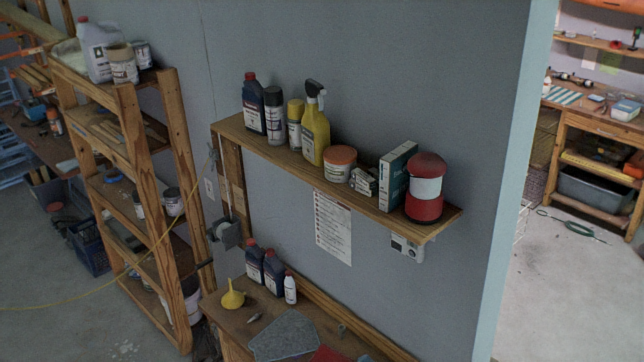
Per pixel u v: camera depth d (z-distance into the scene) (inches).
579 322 134.26
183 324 125.35
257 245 96.63
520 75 50.42
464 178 60.07
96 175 132.47
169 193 116.39
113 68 95.29
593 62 168.19
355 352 85.39
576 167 178.40
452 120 58.12
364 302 84.75
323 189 66.75
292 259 96.36
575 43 162.62
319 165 70.28
